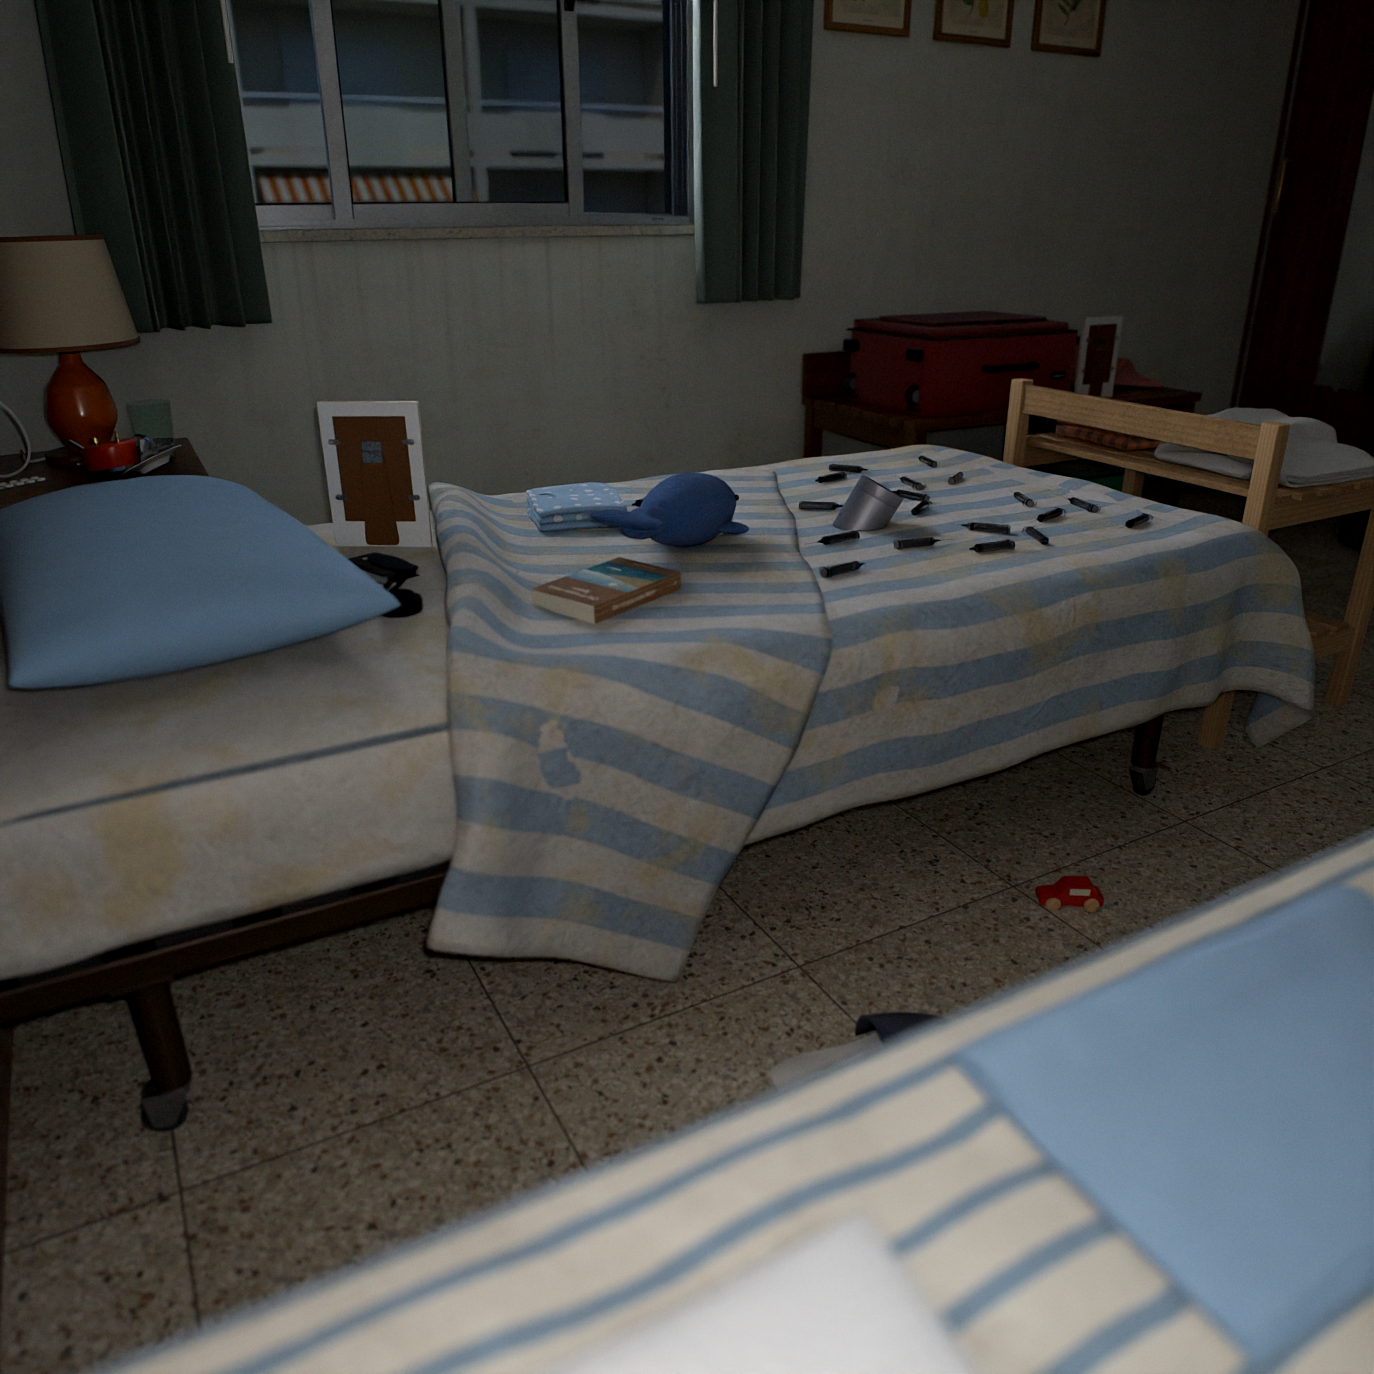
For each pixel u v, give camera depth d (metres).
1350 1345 0.482
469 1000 1.425
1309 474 1.962
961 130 3.076
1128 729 2.168
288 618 1.175
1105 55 3.225
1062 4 3.079
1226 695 2.038
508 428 2.745
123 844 0.996
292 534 1.276
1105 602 1.543
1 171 2.063
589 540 1.711
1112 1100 0.614
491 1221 0.566
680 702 1.231
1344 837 1.782
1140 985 0.685
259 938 1.108
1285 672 1.753
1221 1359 0.484
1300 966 0.719
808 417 3.120
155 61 2.037
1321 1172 0.563
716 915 1.598
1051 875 1.688
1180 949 0.760
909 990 1.439
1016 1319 0.501
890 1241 0.547
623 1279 0.531
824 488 2.037
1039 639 1.495
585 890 1.263
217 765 1.037
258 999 1.426
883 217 3.054
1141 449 2.283
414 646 1.297
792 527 1.773
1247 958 0.714
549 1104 1.256
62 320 1.782
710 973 1.474
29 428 2.240
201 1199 1.129
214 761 1.040
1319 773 1.989
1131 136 3.383
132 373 2.297
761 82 2.620
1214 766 2.019
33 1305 1.013
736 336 2.964
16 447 2.240
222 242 2.168
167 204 2.154
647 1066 1.312
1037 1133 0.594
